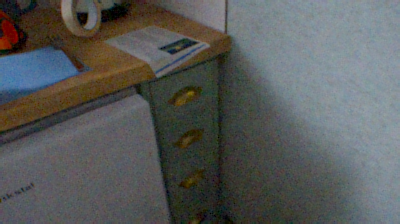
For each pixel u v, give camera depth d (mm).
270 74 583
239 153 817
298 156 613
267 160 715
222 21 633
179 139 714
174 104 629
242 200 923
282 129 621
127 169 563
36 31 691
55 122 484
